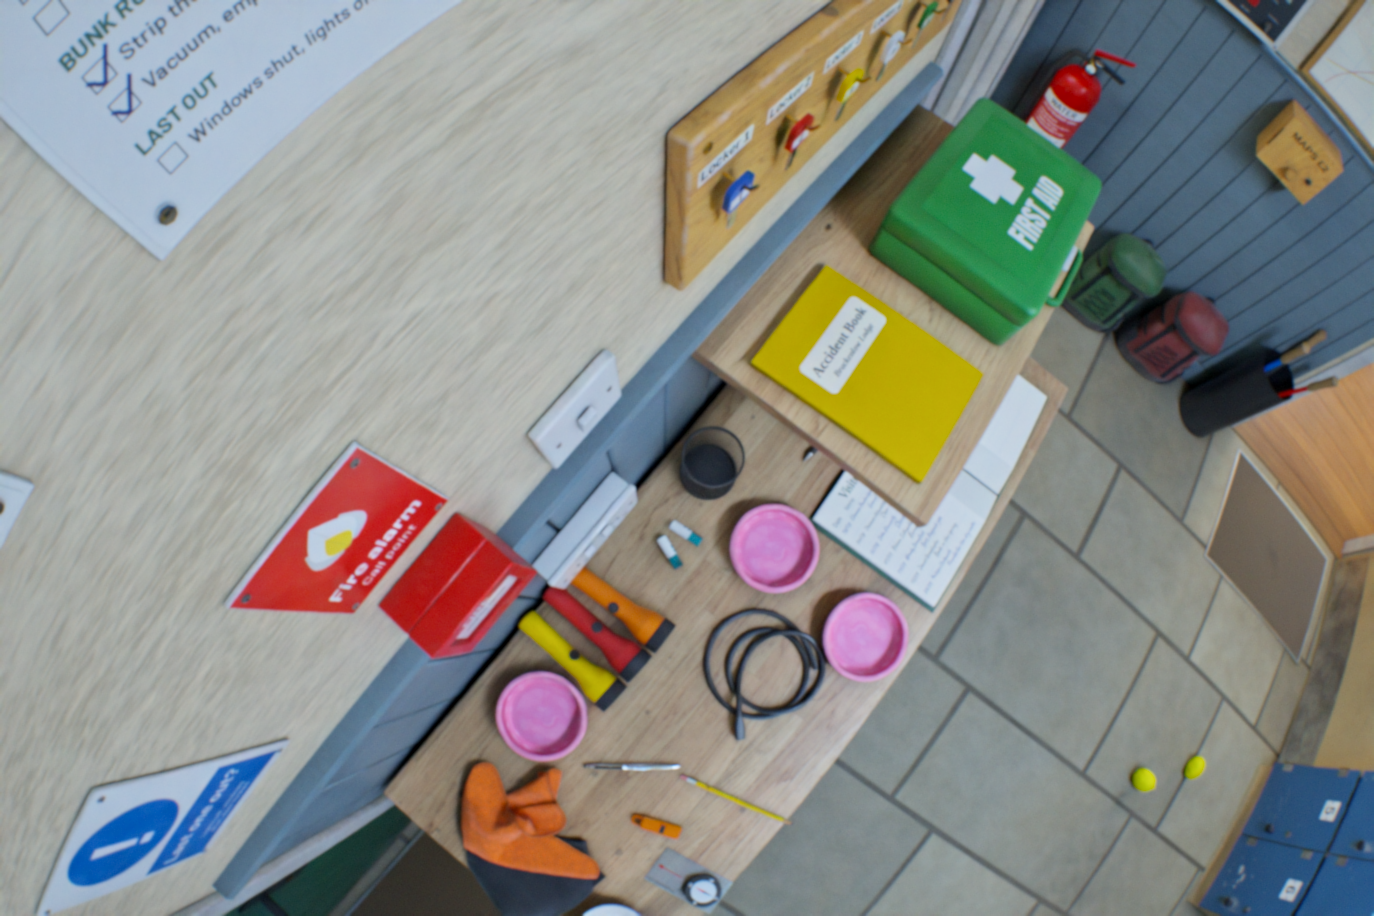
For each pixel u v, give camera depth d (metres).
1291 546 1.722
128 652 0.191
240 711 0.306
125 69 0.081
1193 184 1.332
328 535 0.278
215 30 0.093
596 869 0.721
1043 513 1.778
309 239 0.165
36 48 0.059
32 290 0.093
